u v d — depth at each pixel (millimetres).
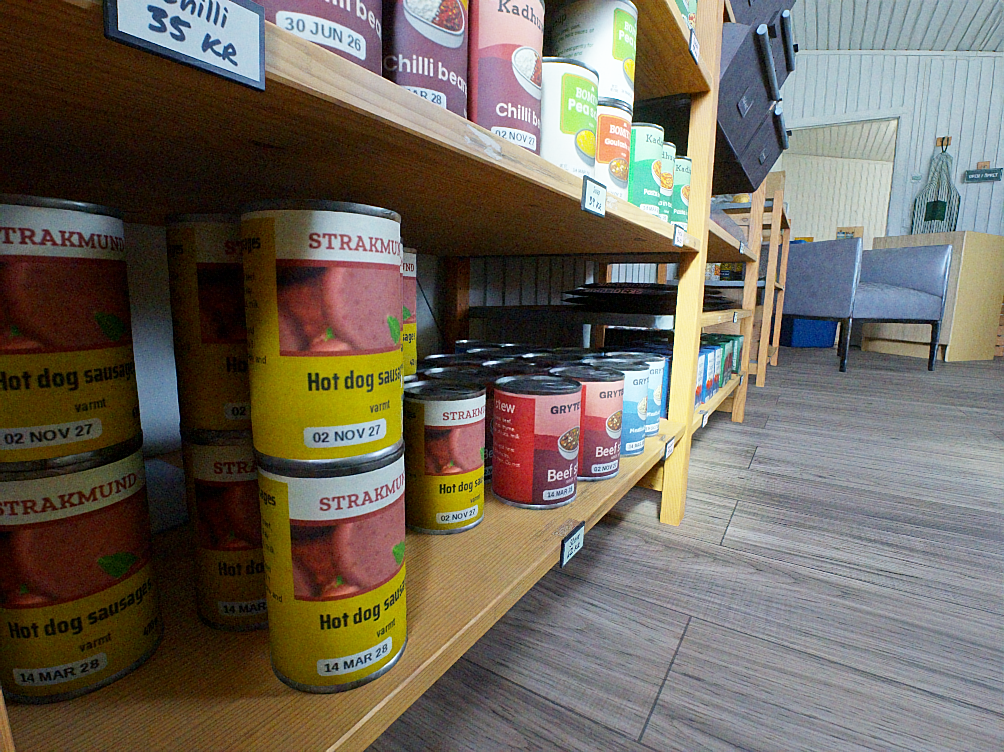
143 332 585
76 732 219
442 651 284
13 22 126
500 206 410
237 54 150
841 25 3925
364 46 210
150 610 270
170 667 262
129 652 255
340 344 225
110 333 238
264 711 237
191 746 216
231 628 291
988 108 3854
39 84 167
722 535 810
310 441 228
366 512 243
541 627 577
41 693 232
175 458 587
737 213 2353
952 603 625
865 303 2647
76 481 229
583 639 558
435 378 514
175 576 347
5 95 176
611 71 476
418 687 268
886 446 1322
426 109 227
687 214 728
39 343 213
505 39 315
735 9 891
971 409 1810
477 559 383
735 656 533
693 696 477
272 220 213
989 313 3431
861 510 912
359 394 233
